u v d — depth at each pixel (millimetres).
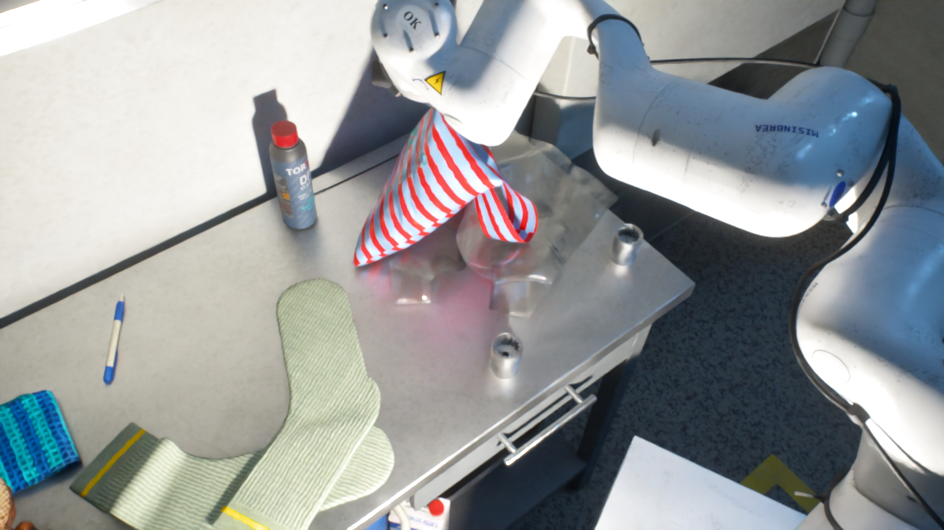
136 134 981
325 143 1206
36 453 893
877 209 496
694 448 1771
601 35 579
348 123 1210
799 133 487
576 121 1467
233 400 966
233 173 1126
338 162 1253
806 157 481
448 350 1024
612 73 562
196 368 992
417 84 656
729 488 1004
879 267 496
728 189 505
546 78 1398
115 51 892
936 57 2000
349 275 1095
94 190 995
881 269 494
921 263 498
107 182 1000
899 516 556
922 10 1973
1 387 964
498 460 1519
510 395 986
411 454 931
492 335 1042
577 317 1066
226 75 1009
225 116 1051
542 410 1141
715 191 513
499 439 1083
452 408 971
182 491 887
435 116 946
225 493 887
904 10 2008
